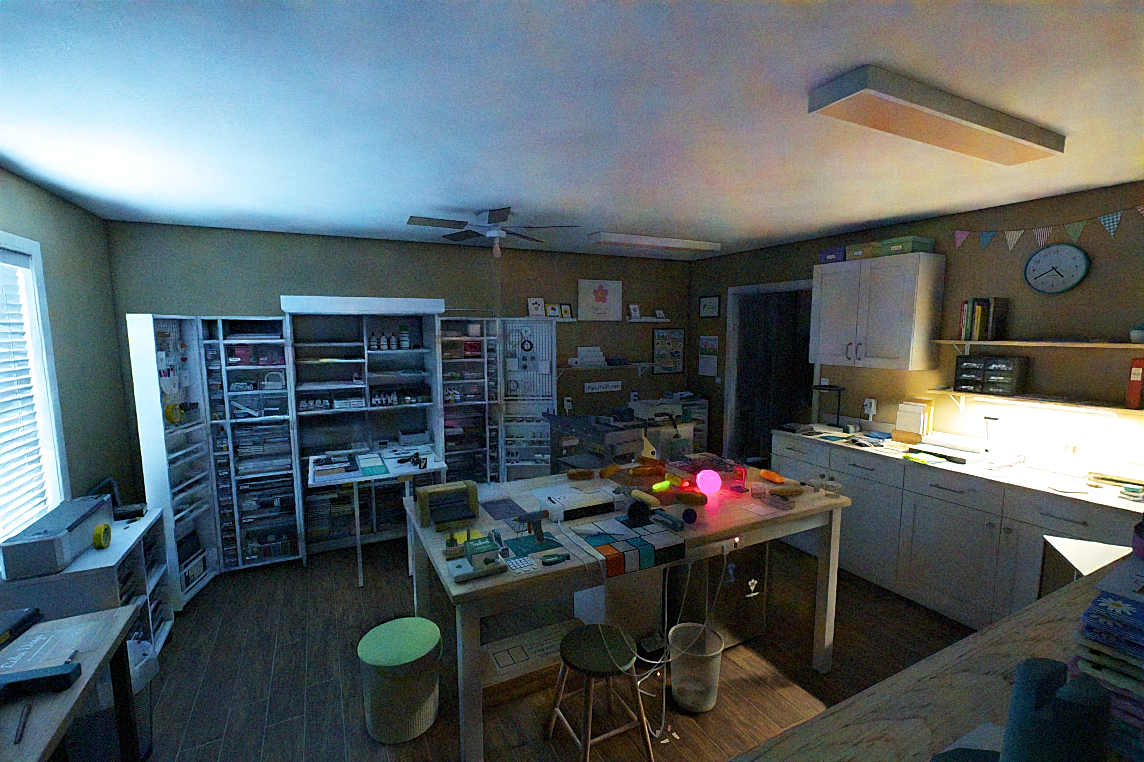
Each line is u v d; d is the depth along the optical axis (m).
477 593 1.567
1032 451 2.960
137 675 1.916
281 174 2.386
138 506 2.614
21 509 2.330
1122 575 0.294
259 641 2.758
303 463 4.031
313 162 2.214
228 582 3.399
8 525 2.223
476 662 1.622
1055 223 2.839
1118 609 0.260
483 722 2.187
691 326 5.642
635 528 2.032
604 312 5.144
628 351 5.348
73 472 2.725
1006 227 3.040
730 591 2.596
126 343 3.478
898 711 0.306
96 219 3.225
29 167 2.268
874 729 0.293
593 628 2.099
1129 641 0.257
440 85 1.513
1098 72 1.450
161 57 1.351
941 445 3.143
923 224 3.450
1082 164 2.282
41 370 2.495
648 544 1.877
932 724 0.296
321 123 1.791
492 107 1.666
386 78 1.469
